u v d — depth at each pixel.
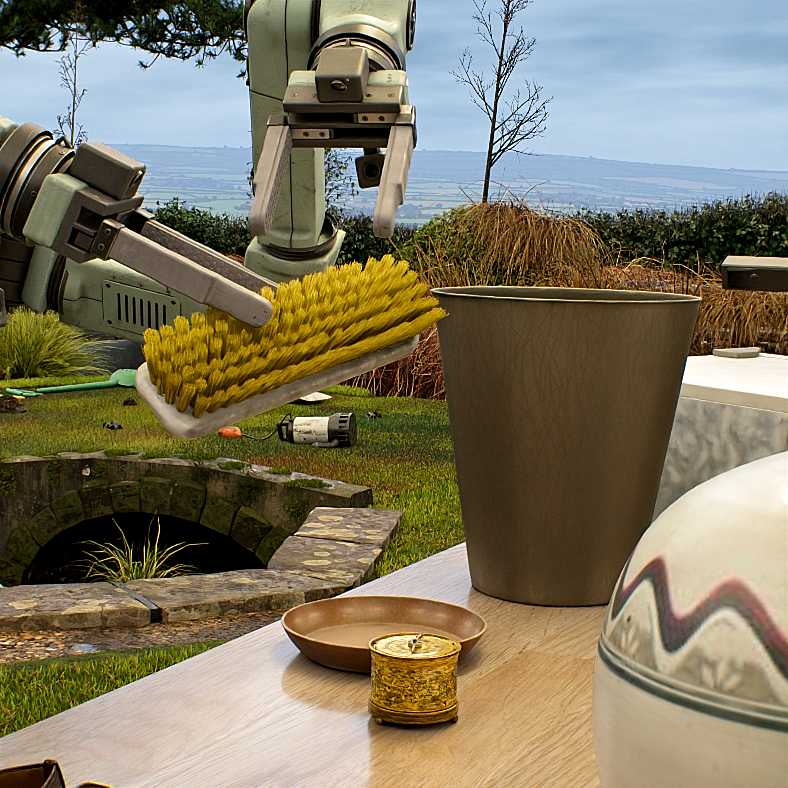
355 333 0.961
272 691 1.271
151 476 5.859
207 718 1.202
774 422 2.101
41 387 8.763
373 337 0.995
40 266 1.377
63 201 0.917
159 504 5.817
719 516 0.718
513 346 1.518
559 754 1.141
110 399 8.300
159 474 5.857
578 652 1.398
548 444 1.522
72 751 1.126
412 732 1.181
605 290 1.678
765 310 9.502
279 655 1.369
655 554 0.735
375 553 4.781
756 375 2.339
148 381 0.918
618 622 0.742
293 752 1.134
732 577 0.687
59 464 6.019
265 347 0.931
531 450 1.528
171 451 6.714
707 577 0.696
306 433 6.964
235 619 4.182
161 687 1.275
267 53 1.191
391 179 1.043
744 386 2.197
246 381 0.907
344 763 1.114
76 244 0.925
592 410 1.512
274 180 1.056
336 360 0.950
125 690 1.265
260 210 1.033
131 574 4.583
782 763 0.656
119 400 8.257
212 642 3.965
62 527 5.991
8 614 4.024
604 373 1.506
